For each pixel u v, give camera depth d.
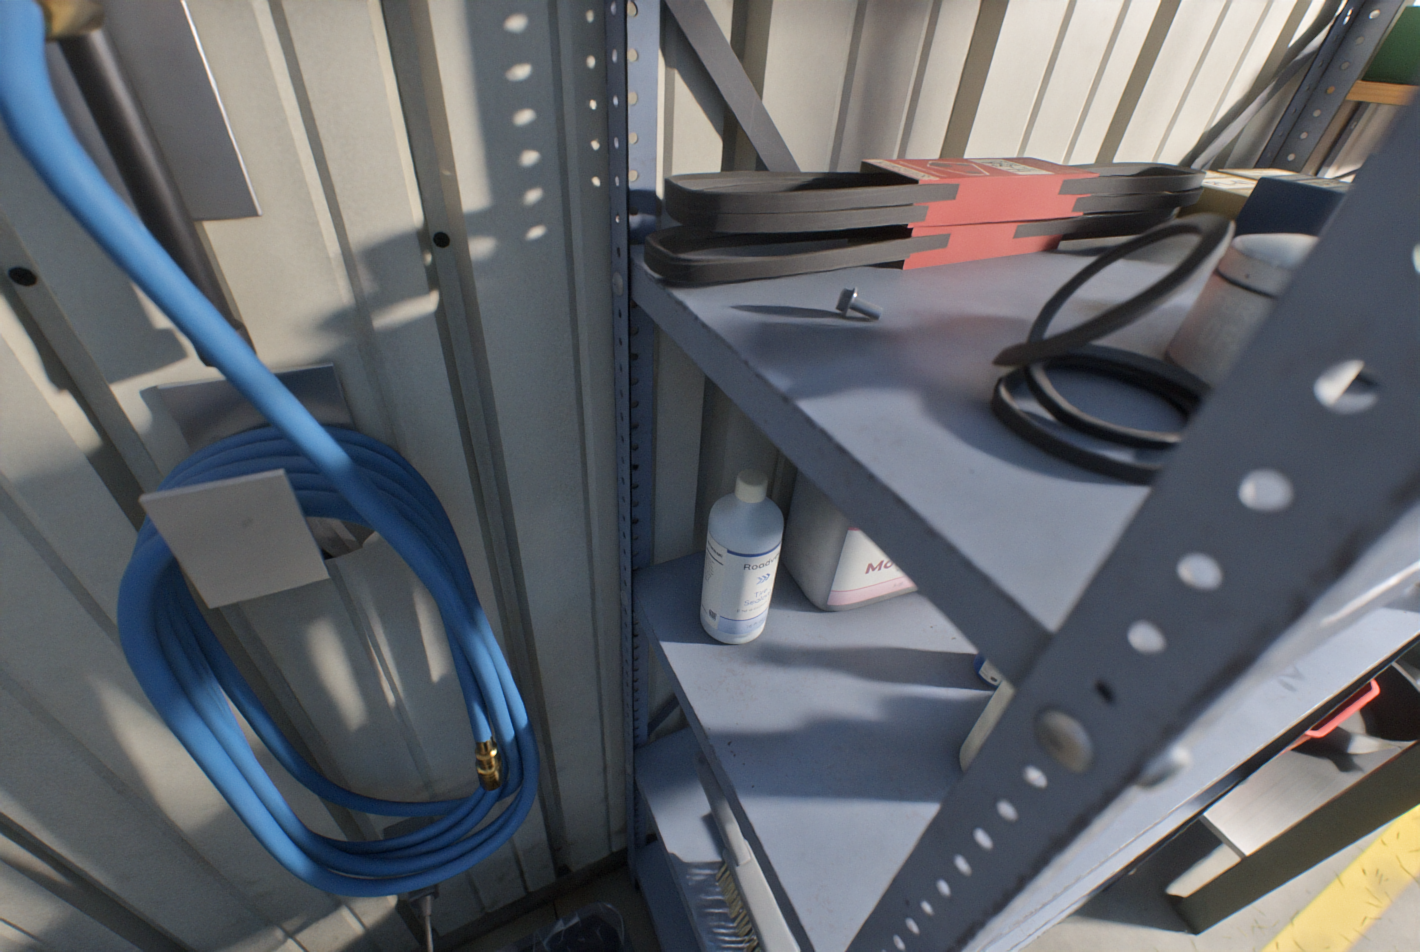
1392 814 0.857
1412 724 1.264
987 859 0.223
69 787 0.533
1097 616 0.162
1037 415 0.286
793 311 0.372
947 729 0.543
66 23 0.236
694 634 0.609
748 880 0.723
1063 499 0.234
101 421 0.405
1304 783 1.209
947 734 0.539
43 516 0.405
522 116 0.395
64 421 0.381
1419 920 1.203
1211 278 0.315
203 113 0.324
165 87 0.312
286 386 0.418
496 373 0.488
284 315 0.400
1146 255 0.524
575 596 0.681
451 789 0.788
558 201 0.434
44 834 0.550
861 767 0.510
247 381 0.271
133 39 0.298
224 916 0.731
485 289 0.447
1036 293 0.426
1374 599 0.211
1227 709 0.162
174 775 0.576
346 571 0.533
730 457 0.663
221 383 0.400
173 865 0.644
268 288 0.387
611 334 0.514
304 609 0.535
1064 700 0.177
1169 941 1.148
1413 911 1.215
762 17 0.430
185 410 0.400
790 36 0.440
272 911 0.768
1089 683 0.168
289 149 0.353
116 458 0.418
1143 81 0.619
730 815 0.773
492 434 0.531
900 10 0.464
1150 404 0.302
